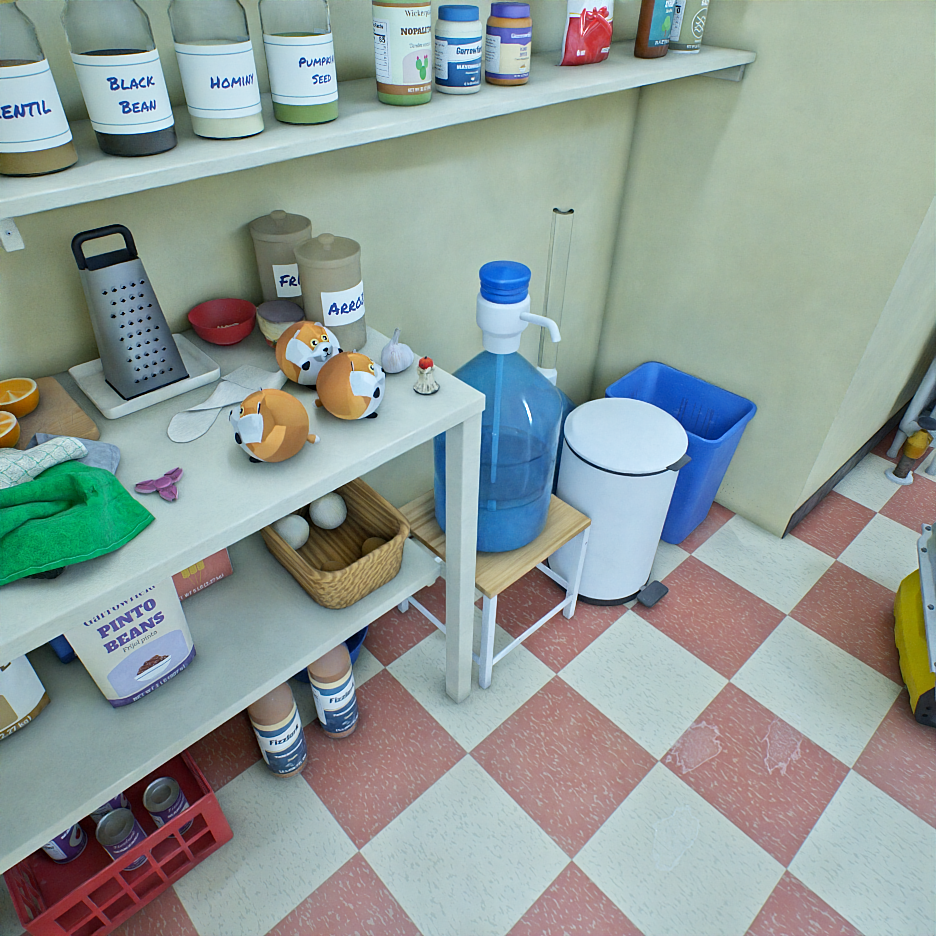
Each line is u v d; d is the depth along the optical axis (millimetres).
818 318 1712
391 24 1000
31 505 776
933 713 1571
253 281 1289
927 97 1364
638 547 1736
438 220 1533
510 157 1593
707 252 1855
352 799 1453
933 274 1779
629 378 2008
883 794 1480
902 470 2282
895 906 1313
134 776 1042
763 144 1630
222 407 1053
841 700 1656
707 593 1909
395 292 1548
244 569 1354
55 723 1094
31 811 988
